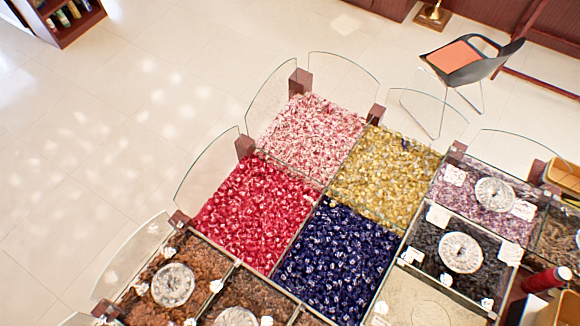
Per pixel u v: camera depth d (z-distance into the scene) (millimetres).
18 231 2468
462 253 1391
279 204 1592
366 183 1662
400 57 3209
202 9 3569
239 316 1311
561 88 3009
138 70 3182
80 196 2591
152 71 3174
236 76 3129
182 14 3538
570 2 2880
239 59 3227
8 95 3067
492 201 1515
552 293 1481
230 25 3448
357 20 3455
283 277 1432
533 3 2988
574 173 1761
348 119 1828
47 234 2455
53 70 3200
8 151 2789
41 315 2201
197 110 2954
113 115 2943
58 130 2879
